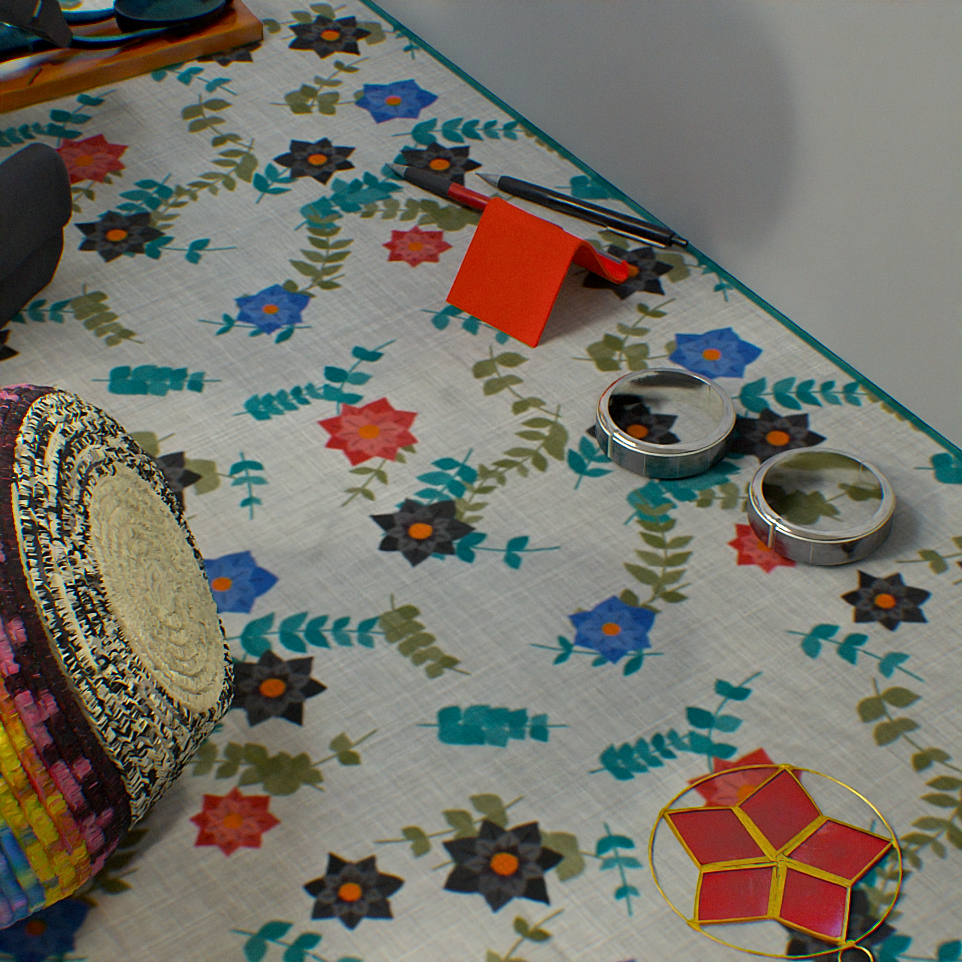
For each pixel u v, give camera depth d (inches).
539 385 53.42
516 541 49.77
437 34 63.01
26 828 38.76
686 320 55.07
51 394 41.90
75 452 41.06
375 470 51.39
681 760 45.38
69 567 39.25
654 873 43.43
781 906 42.81
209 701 42.17
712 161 55.12
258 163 59.72
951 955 42.08
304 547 49.68
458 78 62.47
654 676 46.96
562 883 43.28
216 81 62.43
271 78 62.52
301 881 43.35
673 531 49.95
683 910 42.82
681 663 47.21
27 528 38.87
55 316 55.32
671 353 54.20
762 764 45.30
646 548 49.59
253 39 63.63
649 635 47.77
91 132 60.76
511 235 54.79
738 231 55.33
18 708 38.13
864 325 52.80
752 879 43.25
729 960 42.03
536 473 51.29
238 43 63.48
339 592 48.71
